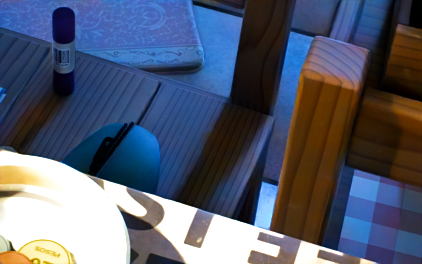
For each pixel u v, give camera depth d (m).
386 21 0.650
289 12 0.925
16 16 1.718
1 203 0.453
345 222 0.910
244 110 0.989
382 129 0.575
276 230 0.646
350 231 0.904
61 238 0.443
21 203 0.454
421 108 0.567
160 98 0.990
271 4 0.919
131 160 0.873
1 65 1.001
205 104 0.990
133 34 1.713
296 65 1.722
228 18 1.788
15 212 0.450
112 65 1.047
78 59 1.016
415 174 0.590
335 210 0.941
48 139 0.940
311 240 0.642
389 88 0.590
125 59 1.670
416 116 0.563
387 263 0.883
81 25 1.717
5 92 0.976
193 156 0.943
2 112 0.958
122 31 1.716
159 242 0.456
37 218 0.449
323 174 0.602
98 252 0.439
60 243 0.439
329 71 0.559
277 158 1.575
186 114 0.978
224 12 1.801
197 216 0.468
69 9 0.929
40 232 0.444
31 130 0.946
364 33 0.640
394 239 0.902
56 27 0.924
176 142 0.953
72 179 0.449
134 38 1.707
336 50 0.571
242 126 0.974
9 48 1.018
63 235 0.445
